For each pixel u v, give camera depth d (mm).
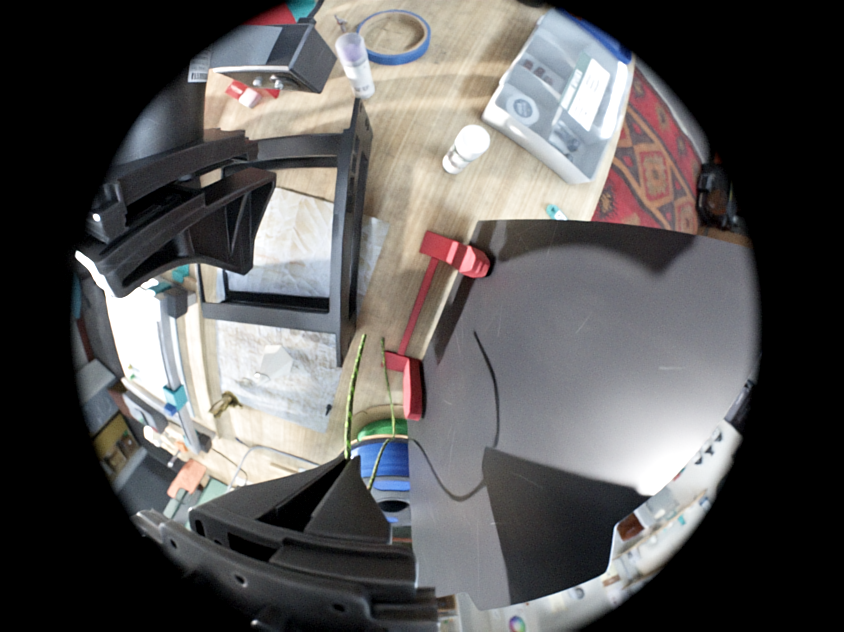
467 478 126
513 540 71
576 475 61
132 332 264
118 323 252
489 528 88
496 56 167
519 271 142
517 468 91
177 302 218
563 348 90
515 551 66
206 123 170
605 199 894
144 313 253
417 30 149
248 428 390
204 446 335
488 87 189
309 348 317
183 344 291
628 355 58
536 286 121
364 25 132
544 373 97
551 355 96
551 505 64
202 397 340
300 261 267
